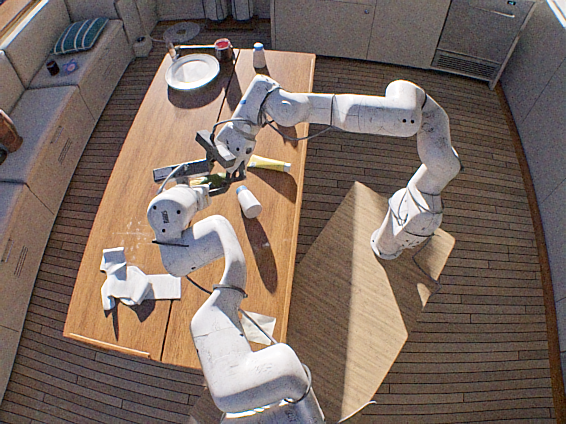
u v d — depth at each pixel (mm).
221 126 1421
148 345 1035
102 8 2253
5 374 1519
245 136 864
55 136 1904
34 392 1560
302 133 1405
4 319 1534
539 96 2032
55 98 1922
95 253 1175
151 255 1172
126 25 2441
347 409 1062
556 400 1502
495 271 1867
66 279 1874
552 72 1859
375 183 2140
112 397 1582
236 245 625
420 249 1263
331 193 2111
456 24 2110
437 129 799
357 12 2198
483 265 1887
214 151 847
